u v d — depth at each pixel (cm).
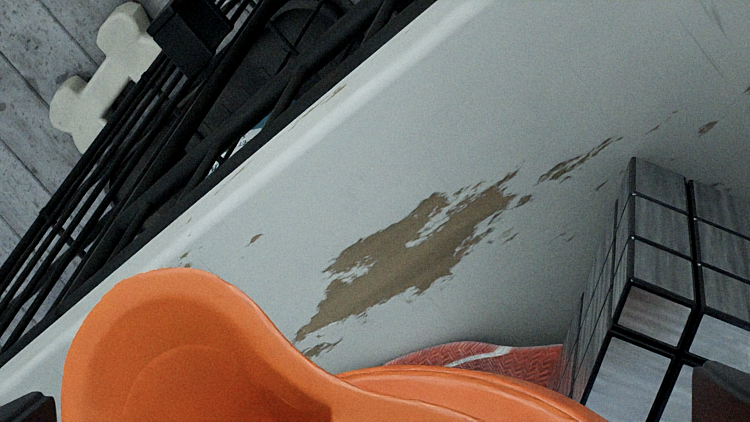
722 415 10.9
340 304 28.2
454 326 27.4
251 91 107.5
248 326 10.3
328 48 32.4
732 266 20.0
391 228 26.5
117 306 10.7
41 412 11.7
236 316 10.4
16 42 114.3
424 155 25.3
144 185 40.1
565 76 23.3
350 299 28.0
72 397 10.8
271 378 10.4
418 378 11.9
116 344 10.8
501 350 26.2
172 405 11.0
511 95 23.9
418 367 12.1
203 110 43.8
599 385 19.0
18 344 36.9
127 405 10.9
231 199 27.7
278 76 33.6
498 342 27.2
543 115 23.9
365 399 10.0
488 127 24.4
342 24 32.0
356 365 29.0
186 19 48.4
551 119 23.8
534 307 26.4
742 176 23.1
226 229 28.1
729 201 22.9
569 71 23.2
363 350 28.7
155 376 10.9
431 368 12.1
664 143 23.3
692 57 22.2
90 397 10.8
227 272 28.8
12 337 40.5
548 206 24.9
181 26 48.3
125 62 107.7
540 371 25.7
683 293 18.4
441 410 9.8
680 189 22.7
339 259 27.5
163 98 57.1
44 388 33.7
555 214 25.0
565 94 23.5
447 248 26.3
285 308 28.8
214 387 10.9
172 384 10.9
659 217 21.0
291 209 27.2
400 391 11.9
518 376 26.1
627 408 18.9
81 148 114.8
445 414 9.8
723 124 22.6
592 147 23.9
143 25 106.5
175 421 11.1
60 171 121.2
